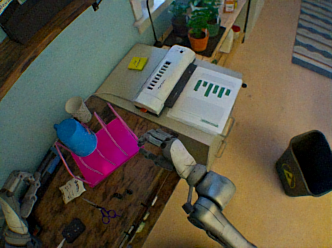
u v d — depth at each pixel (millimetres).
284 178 1213
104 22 811
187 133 776
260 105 1589
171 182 1290
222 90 836
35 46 398
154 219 1193
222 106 802
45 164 705
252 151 1427
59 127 520
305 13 2097
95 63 876
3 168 613
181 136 809
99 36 824
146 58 968
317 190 1036
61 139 502
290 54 1804
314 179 1154
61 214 663
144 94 792
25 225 368
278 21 2054
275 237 1131
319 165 1089
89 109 862
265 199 1259
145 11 1021
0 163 596
